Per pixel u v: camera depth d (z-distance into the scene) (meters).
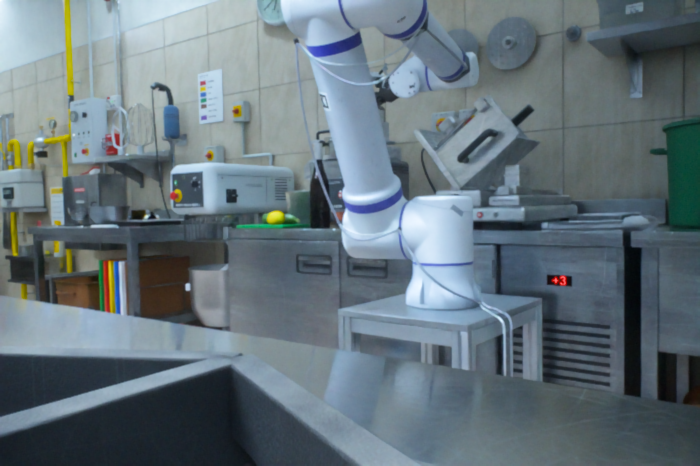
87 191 3.959
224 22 3.391
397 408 0.265
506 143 1.766
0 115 5.090
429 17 1.409
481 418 0.250
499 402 0.270
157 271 3.166
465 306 1.482
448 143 1.879
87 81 4.262
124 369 0.232
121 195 4.014
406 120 2.714
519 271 1.732
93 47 4.194
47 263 4.741
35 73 4.698
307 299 2.180
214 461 0.211
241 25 3.315
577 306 1.639
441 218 1.485
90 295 3.335
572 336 1.651
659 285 1.517
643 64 2.123
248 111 3.294
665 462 0.205
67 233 3.184
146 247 3.945
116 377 0.232
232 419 0.217
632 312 1.650
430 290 1.492
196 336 0.424
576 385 1.652
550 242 1.652
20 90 4.857
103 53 4.125
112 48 4.058
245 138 3.339
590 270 1.614
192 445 0.203
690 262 1.473
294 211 2.534
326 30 1.308
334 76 1.344
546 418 0.249
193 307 2.792
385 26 1.305
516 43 2.360
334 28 1.307
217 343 0.400
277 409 0.174
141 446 0.187
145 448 0.188
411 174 2.713
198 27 3.525
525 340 1.624
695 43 2.019
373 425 0.245
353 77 1.367
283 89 3.150
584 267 1.623
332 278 2.105
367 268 2.040
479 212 1.825
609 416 0.250
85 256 4.399
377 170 1.487
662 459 0.207
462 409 0.262
